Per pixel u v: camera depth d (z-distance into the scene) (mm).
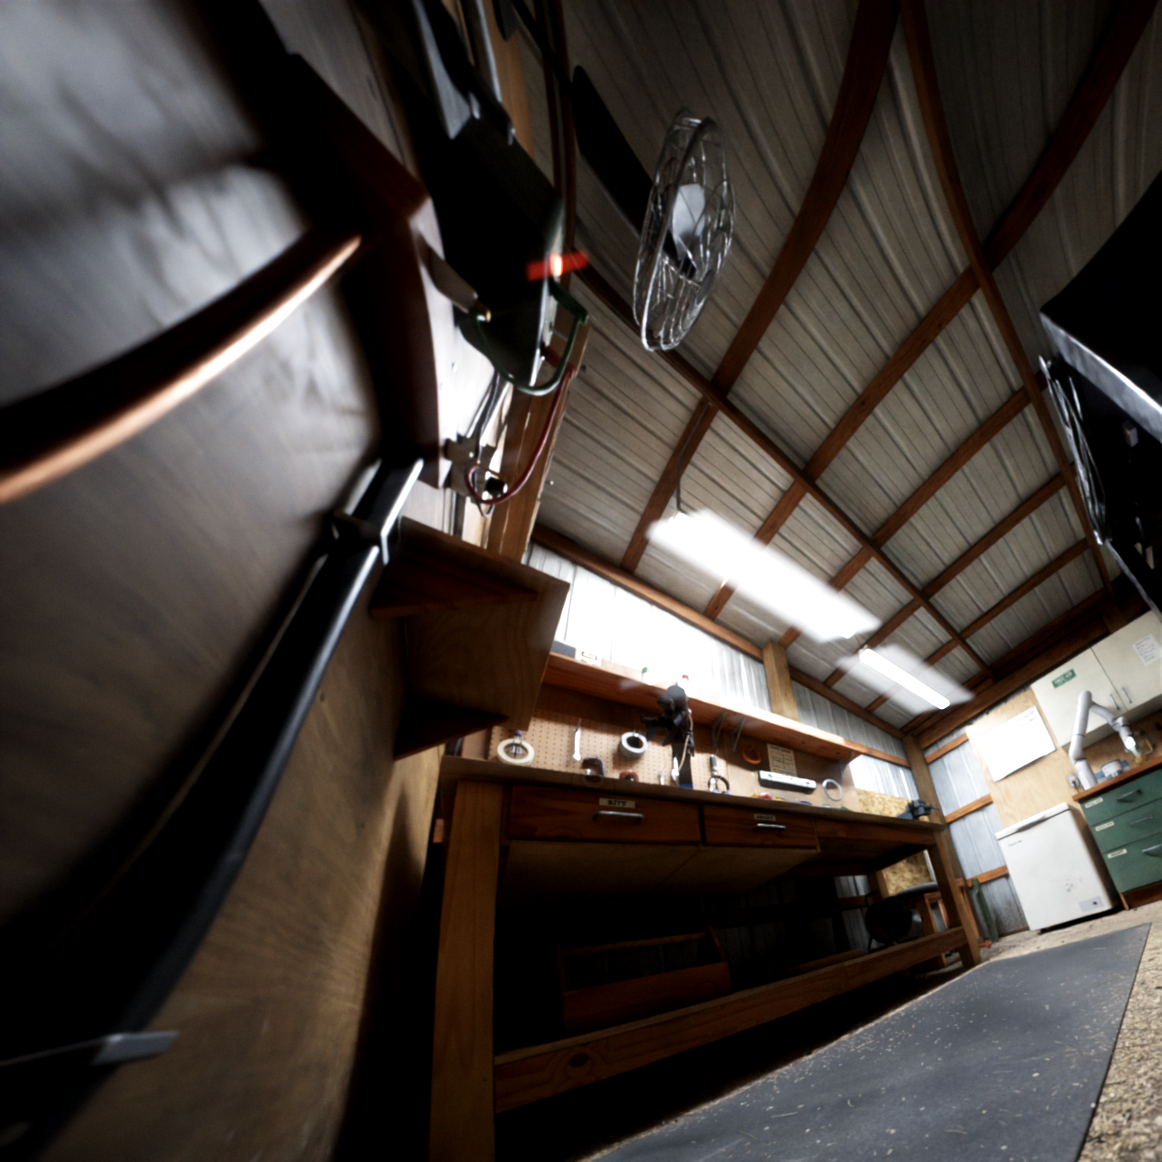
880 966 1537
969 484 2244
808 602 2228
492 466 587
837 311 1442
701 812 1195
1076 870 2532
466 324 445
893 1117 529
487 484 583
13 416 132
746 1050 1445
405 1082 848
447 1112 547
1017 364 1651
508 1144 817
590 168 693
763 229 1199
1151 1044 505
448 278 285
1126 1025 606
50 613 149
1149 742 2765
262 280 197
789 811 1469
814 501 2186
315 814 319
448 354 324
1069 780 3107
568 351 418
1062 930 2472
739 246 1223
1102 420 609
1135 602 2999
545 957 1308
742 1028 1021
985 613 3172
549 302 477
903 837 2073
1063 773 3188
